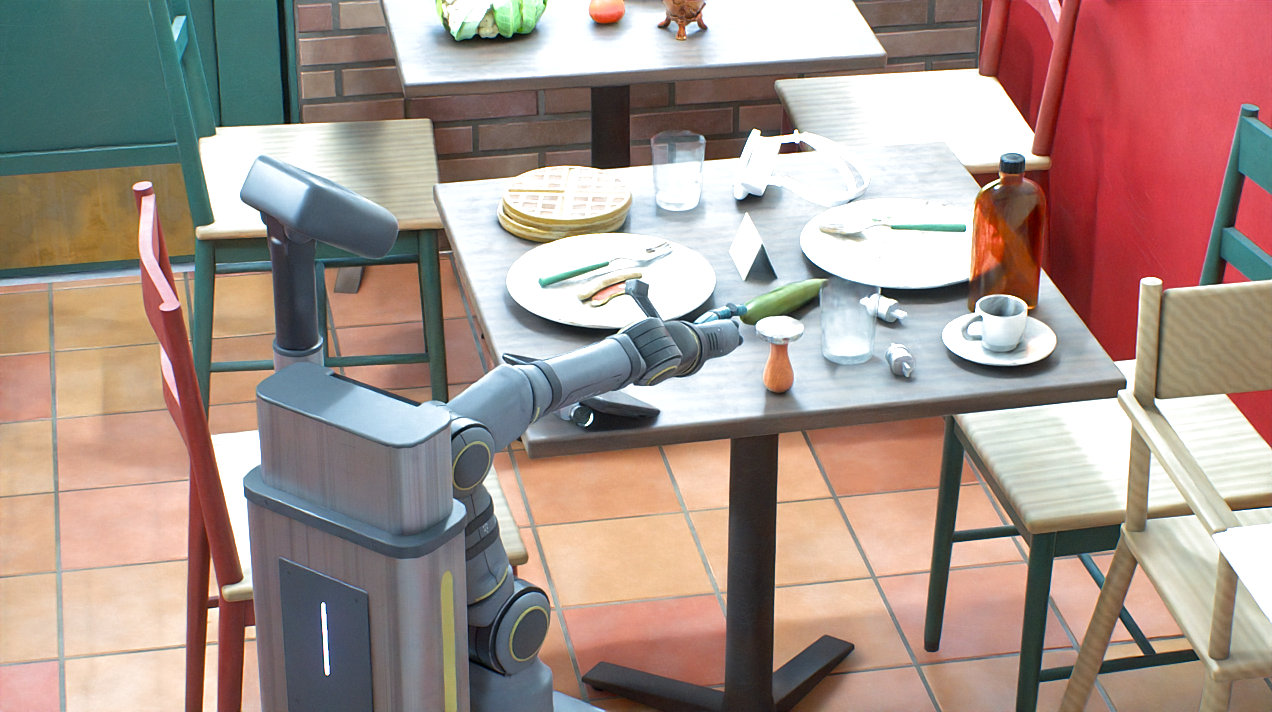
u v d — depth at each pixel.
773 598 4.109
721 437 3.542
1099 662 3.792
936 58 5.653
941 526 4.321
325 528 2.958
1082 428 4.106
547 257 3.883
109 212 5.481
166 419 5.052
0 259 5.483
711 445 4.985
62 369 5.209
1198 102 4.532
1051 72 4.864
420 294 5.194
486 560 3.185
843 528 4.749
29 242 5.478
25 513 4.774
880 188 4.123
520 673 3.281
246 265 5.116
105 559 4.651
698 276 3.834
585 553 4.677
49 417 5.056
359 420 2.917
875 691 4.342
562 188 4.022
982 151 4.943
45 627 4.478
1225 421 4.127
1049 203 4.977
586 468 4.914
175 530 4.730
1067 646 4.451
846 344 3.707
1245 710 4.305
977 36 5.648
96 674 4.367
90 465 4.912
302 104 5.444
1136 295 4.891
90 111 5.394
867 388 3.605
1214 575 3.573
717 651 4.432
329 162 4.885
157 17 4.495
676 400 3.575
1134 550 3.638
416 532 2.928
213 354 5.263
